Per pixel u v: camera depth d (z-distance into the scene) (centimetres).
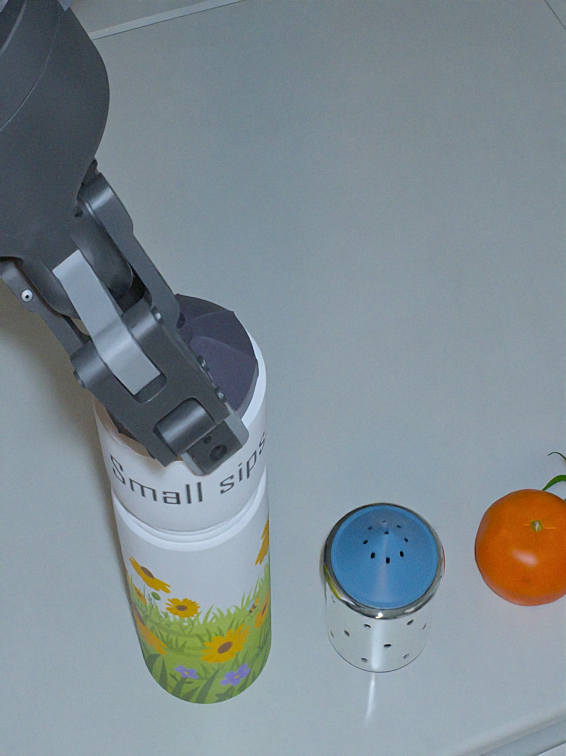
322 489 65.4
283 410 68.1
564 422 67.5
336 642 59.6
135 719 58.5
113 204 36.6
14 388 69.1
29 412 68.2
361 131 79.8
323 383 69.1
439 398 68.5
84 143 33.3
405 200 76.5
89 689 59.4
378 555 55.3
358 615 56.1
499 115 80.6
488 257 74.0
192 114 80.8
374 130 79.9
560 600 61.7
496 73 82.8
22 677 59.7
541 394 68.6
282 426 67.6
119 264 35.9
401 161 78.3
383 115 80.6
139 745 57.8
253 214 76.0
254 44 84.5
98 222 36.6
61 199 33.3
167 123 80.4
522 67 83.2
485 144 79.2
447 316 71.6
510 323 71.3
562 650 60.3
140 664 60.1
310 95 81.7
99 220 36.6
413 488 65.4
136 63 83.6
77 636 60.9
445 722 58.3
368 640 57.4
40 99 31.6
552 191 76.9
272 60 83.6
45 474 66.0
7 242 33.3
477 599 61.8
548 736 60.2
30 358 70.2
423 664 60.0
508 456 66.4
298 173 77.8
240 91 82.0
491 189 77.0
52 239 33.8
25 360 70.1
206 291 72.7
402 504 64.9
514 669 59.8
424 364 69.7
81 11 87.7
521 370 69.5
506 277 73.1
